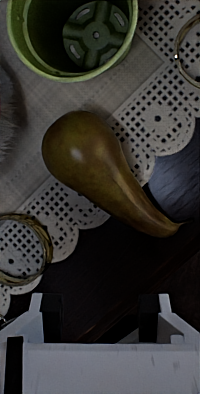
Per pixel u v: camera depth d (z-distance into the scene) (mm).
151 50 416
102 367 188
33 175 450
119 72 424
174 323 224
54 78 349
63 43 428
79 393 176
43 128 443
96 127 382
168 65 415
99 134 380
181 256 436
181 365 188
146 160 427
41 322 234
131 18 349
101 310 452
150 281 443
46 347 198
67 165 380
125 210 396
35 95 441
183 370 186
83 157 376
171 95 417
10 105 404
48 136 387
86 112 392
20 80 443
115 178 388
